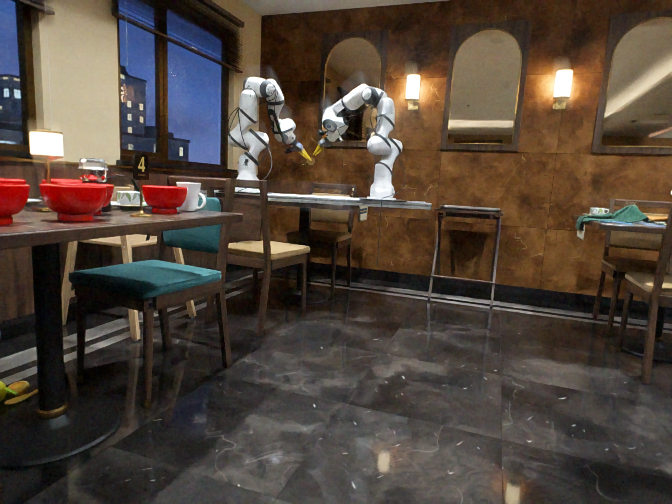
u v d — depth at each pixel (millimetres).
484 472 1427
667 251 2105
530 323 3085
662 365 2441
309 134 4270
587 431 1712
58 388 1499
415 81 3756
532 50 3551
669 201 3369
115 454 1418
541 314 3332
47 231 965
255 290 3093
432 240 3999
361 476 1373
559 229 3642
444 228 3950
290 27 4203
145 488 1273
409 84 3773
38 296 1431
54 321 1460
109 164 2801
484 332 2833
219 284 1975
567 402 1941
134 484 1287
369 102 2810
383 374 2120
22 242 916
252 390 1890
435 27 3773
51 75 2396
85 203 1123
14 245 902
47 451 1385
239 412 1708
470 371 2212
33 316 2419
